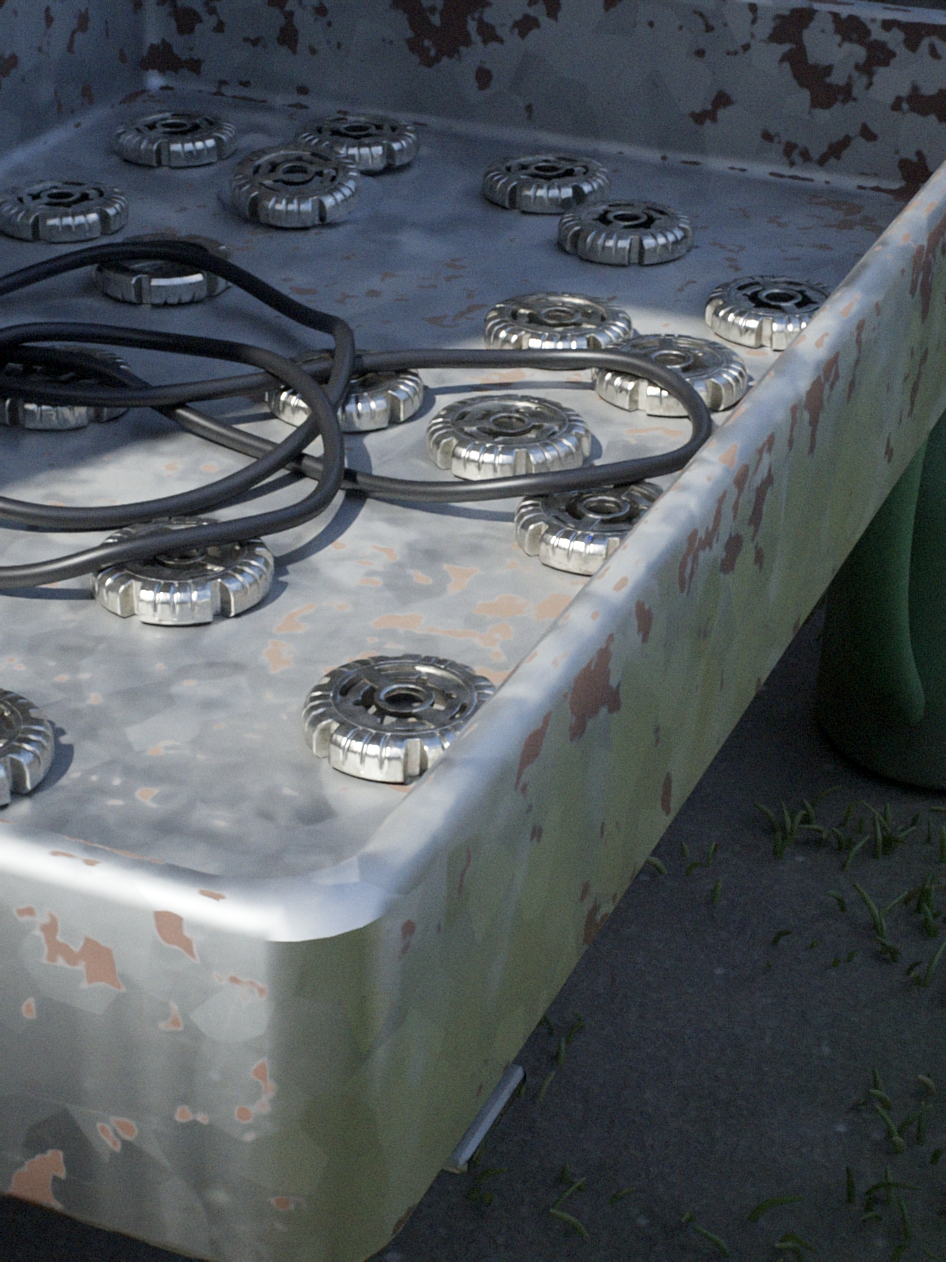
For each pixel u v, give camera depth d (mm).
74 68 905
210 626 585
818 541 601
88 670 566
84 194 827
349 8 912
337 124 886
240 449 667
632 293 777
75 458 665
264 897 379
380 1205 408
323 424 650
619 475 630
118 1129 406
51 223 804
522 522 619
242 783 525
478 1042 434
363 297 771
